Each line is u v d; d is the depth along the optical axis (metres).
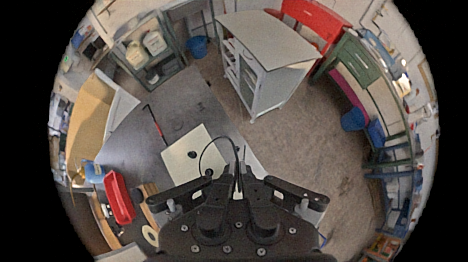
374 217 0.757
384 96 0.706
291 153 1.057
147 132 0.248
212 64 1.309
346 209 0.878
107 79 0.448
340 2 0.454
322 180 0.988
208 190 0.088
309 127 1.128
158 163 0.230
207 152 0.238
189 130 0.252
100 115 0.665
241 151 0.244
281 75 0.556
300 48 0.475
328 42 0.736
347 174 0.996
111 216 0.158
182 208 0.066
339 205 0.901
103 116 0.718
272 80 0.566
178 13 0.605
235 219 0.051
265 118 1.138
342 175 0.995
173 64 1.192
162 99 0.272
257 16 0.565
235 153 0.141
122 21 0.364
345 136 1.114
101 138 0.690
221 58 1.338
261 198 0.061
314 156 1.052
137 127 0.250
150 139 0.244
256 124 1.121
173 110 0.264
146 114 0.261
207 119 0.260
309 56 0.462
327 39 0.721
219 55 1.355
